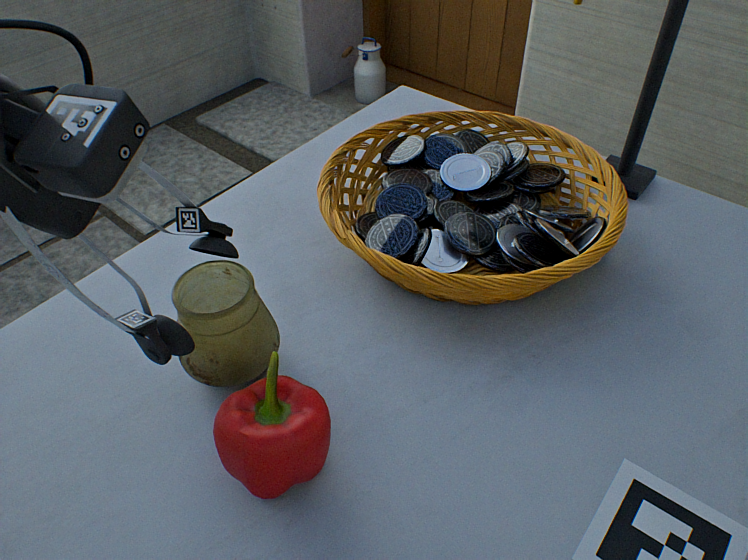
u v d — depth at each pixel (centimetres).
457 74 244.2
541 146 77.9
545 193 68.4
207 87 242.5
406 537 41.6
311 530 42.0
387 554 40.7
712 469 44.7
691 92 144.0
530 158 70.2
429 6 235.3
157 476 45.2
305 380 51.5
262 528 42.2
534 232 54.7
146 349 43.7
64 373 52.4
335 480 44.7
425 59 251.1
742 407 48.6
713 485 43.8
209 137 224.0
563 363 52.3
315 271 61.4
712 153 148.5
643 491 43.6
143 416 49.1
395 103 87.0
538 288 54.1
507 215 60.7
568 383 50.7
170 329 43.6
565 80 164.6
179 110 237.3
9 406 50.0
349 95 246.8
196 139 223.2
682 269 60.6
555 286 59.2
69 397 50.6
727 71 136.2
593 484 44.1
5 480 45.1
